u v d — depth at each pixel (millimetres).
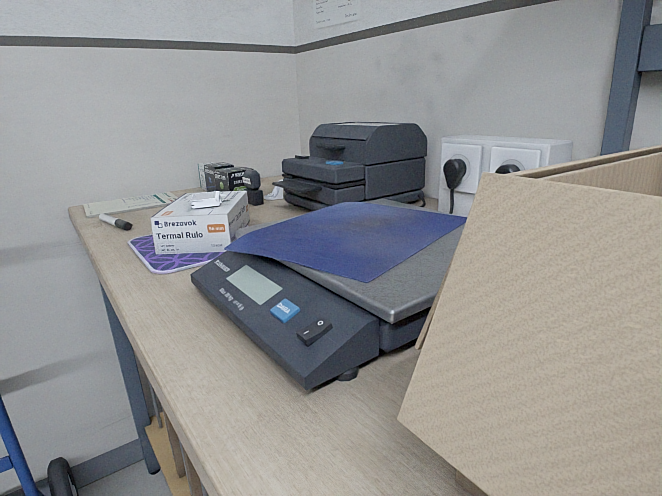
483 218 173
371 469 252
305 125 1328
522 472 141
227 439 279
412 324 353
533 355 146
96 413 1185
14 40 874
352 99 1118
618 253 132
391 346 346
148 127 1086
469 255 175
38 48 904
